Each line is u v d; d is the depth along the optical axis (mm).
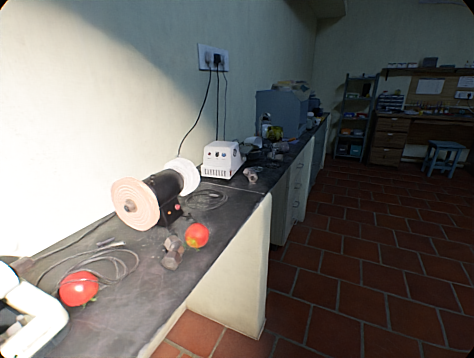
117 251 600
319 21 3531
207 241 636
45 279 513
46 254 581
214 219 738
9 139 510
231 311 1172
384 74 3429
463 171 3294
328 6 2956
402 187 2822
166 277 518
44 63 545
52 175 602
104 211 759
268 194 941
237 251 995
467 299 1344
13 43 485
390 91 3474
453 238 1889
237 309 1146
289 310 1316
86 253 590
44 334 344
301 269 1606
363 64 3495
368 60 3450
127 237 655
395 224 2093
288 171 1493
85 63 630
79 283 426
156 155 933
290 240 1905
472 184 2879
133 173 842
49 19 537
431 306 1319
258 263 969
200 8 1026
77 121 636
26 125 534
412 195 2619
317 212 2307
